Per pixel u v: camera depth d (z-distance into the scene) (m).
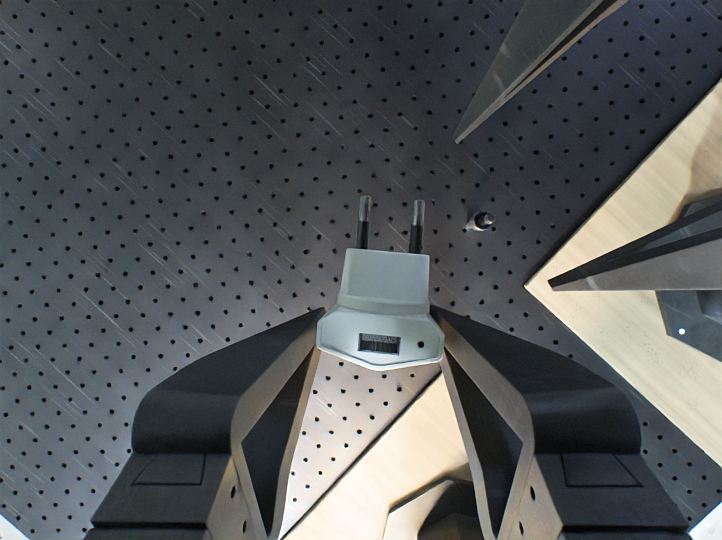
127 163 0.461
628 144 0.440
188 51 0.450
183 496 0.063
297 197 0.457
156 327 0.474
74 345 0.478
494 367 0.083
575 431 0.067
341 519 0.472
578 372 0.078
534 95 0.440
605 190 0.444
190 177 0.459
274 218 0.459
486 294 0.457
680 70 0.433
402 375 0.467
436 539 0.435
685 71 0.433
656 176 0.433
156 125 0.456
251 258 0.463
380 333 0.116
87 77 0.455
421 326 0.115
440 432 0.461
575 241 0.441
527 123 0.442
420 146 0.448
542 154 0.444
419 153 0.449
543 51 0.097
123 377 0.478
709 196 0.433
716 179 0.431
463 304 0.459
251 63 0.457
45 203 0.467
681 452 0.462
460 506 0.457
